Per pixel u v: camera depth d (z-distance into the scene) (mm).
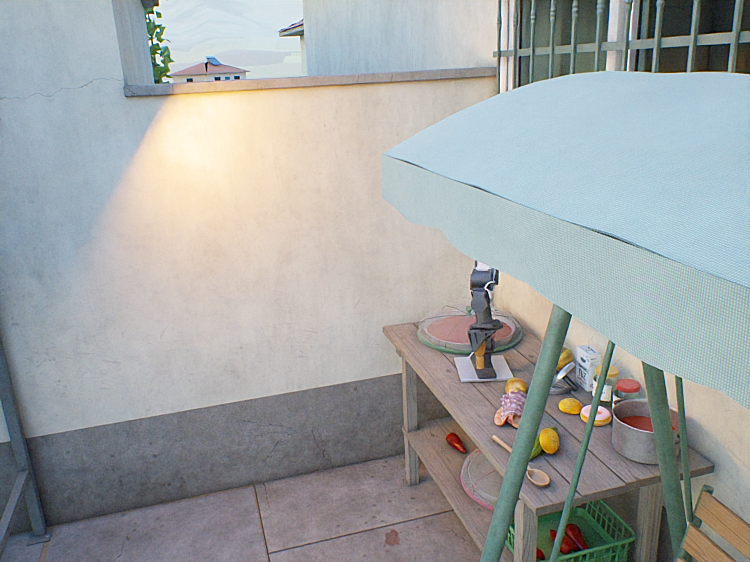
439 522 2784
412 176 1072
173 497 3005
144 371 2796
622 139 786
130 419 2840
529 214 719
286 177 2726
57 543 2769
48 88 2389
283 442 3083
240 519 2861
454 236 926
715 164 621
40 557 2694
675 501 1638
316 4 6015
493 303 3185
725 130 689
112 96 2456
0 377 2576
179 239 2677
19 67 2345
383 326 2961
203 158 2612
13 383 2658
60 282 2596
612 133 817
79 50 2382
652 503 2025
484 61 2949
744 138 652
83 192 2524
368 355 3076
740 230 510
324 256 2873
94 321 2677
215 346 2852
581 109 960
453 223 926
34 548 2745
